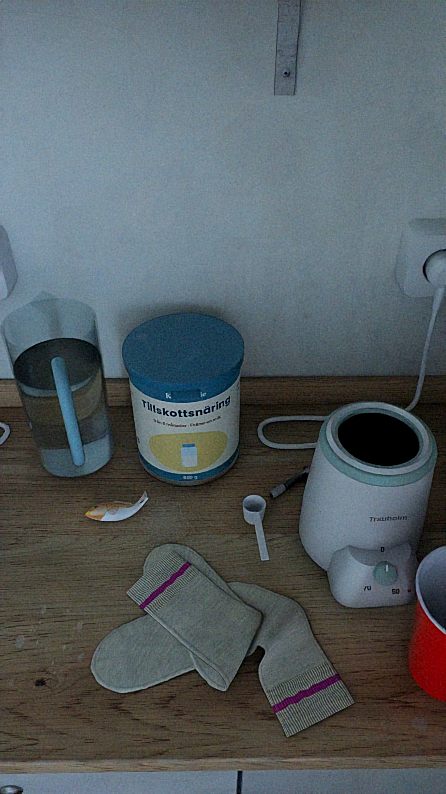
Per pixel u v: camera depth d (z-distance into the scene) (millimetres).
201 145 627
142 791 581
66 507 700
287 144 628
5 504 704
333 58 577
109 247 700
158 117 609
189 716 524
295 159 638
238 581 625
